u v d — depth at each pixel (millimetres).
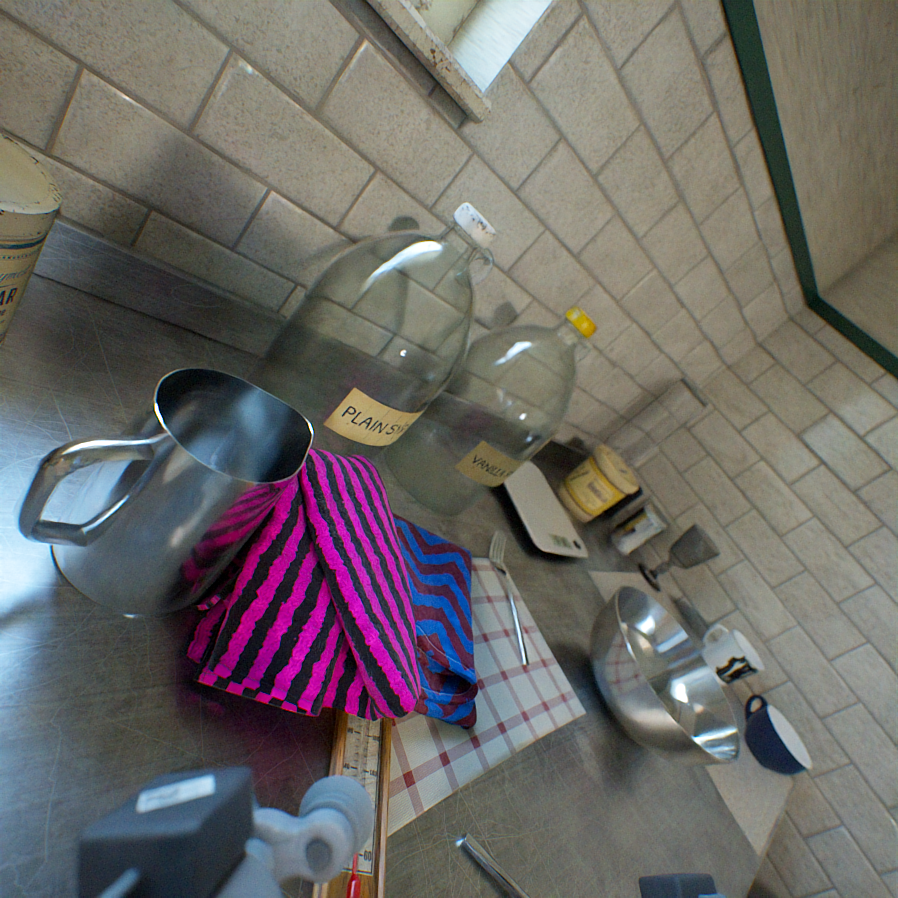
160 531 288
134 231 469
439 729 437
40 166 340
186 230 486
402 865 341
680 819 603
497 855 398
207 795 144
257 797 307
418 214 569
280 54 413
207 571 327
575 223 667
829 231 916
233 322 562
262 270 546
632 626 760
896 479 941
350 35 422
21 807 236
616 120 577
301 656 329
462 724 443
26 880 223
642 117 590
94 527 294
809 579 995
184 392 323
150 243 481
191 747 300
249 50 404
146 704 298
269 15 392
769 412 1095
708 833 625
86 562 301
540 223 647
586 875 447
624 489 987
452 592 507
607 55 520
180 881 126
